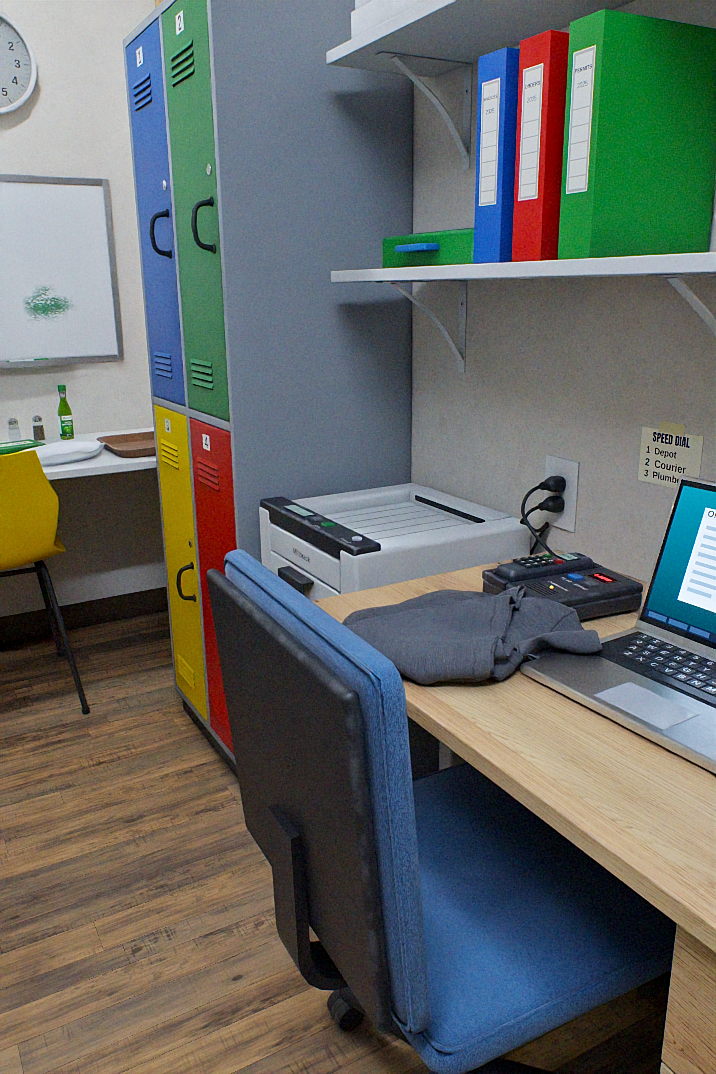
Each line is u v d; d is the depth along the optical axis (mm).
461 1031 897
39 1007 1494
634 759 898
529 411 1628
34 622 3085
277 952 1608
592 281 1438
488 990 943
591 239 1110
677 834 775
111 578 3190
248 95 1627
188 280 1882
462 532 1562
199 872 1832
